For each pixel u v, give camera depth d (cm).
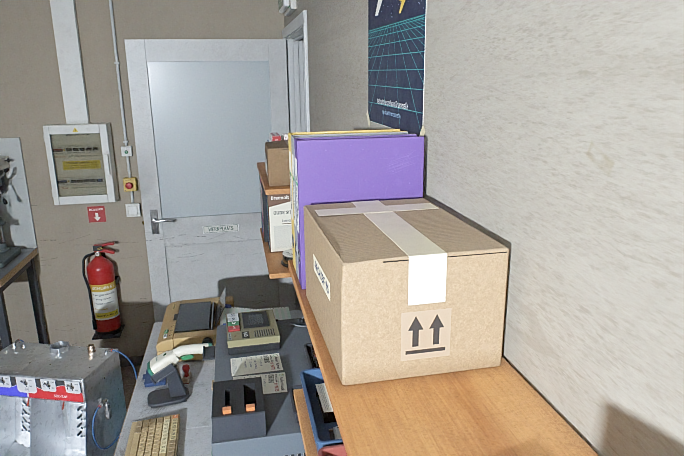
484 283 68.1
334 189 95.2
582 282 56.8
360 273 64.5
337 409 63.1
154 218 332.9
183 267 347.0
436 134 95.1
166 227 337.0
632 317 49.8
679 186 43.5
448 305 67.8
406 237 72.4
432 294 66.9
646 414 48.7
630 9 47.6
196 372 212.8
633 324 49.7
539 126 63.0
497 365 71.6
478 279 67.8
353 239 72.8
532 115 64.3
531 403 63.7
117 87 324.8
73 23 308.0
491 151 75.2
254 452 133.1
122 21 316.4
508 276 72.6
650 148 46.3
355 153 94.3
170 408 189.7
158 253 339.9
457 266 66.7
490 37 73.3
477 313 69.0
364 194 96.4
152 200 331.1
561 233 60.0
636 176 48.2
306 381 120.1
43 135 314.2
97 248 333.8
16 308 346.2
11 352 212.7
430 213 85.0
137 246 350.6
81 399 194.7
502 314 69.8
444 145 91.8
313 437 106.3
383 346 67.4
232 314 187.5
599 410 55.3
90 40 315.8
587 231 55.5
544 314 64.4
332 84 188.3
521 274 69.2
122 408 218.8
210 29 326.4
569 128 57.4
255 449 132.9
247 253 353.9
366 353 67.1
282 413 141.8
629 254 49.7
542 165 62.9
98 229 343.4
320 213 85.5
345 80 166.8
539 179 63.7
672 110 43.7
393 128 119.8
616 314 51.9
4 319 290.2
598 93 52.5
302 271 97.9
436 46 92.5
